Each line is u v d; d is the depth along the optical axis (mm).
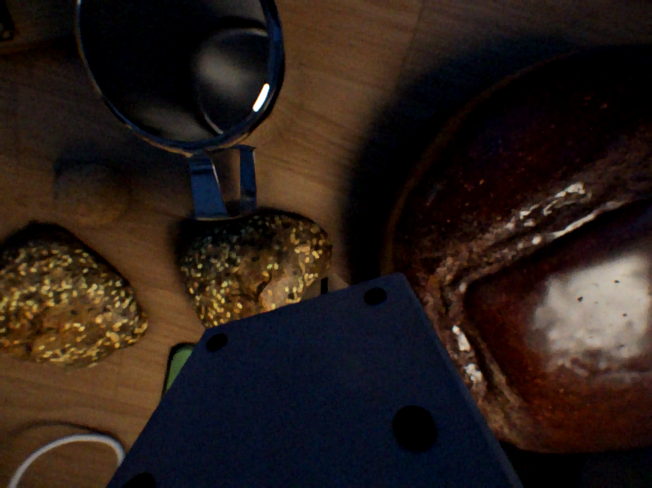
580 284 130
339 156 206
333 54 189
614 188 126
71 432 285
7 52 194
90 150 212
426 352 58
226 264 193
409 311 71
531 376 147
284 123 162
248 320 94
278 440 51
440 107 195
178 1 144
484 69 188
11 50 192
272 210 219
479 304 145
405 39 185
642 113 124
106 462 294
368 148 204
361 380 57
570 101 131
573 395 148
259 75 193
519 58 186
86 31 112
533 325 138
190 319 247
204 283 197
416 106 195
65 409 278
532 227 135
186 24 162
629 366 139
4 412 281
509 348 145
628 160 125
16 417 282
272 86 107
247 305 192
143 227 226
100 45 119
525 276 136
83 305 211
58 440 265
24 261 204
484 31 182
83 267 215
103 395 272
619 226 125
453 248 145
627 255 125
